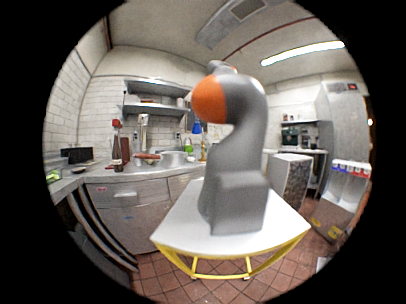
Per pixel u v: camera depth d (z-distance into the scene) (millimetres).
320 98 543
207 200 195
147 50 588
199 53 941
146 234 263
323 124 634
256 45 645
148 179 346
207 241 106
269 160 969
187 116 1130
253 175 145
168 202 397
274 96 1602
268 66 1033
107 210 156
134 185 291
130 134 694
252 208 111
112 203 190
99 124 425
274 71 1111
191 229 139
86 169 156
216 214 128
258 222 111
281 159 712
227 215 116
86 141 310
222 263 256
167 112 861
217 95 169
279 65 896
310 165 538
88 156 283
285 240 61
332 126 384
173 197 420
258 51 755
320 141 802
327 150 540
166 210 359
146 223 287
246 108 173
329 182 305
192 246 91
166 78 894
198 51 894
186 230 134
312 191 764
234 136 188
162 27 318
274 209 168
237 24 312
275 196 228
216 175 179
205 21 344
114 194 211
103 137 473
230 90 160
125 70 499
